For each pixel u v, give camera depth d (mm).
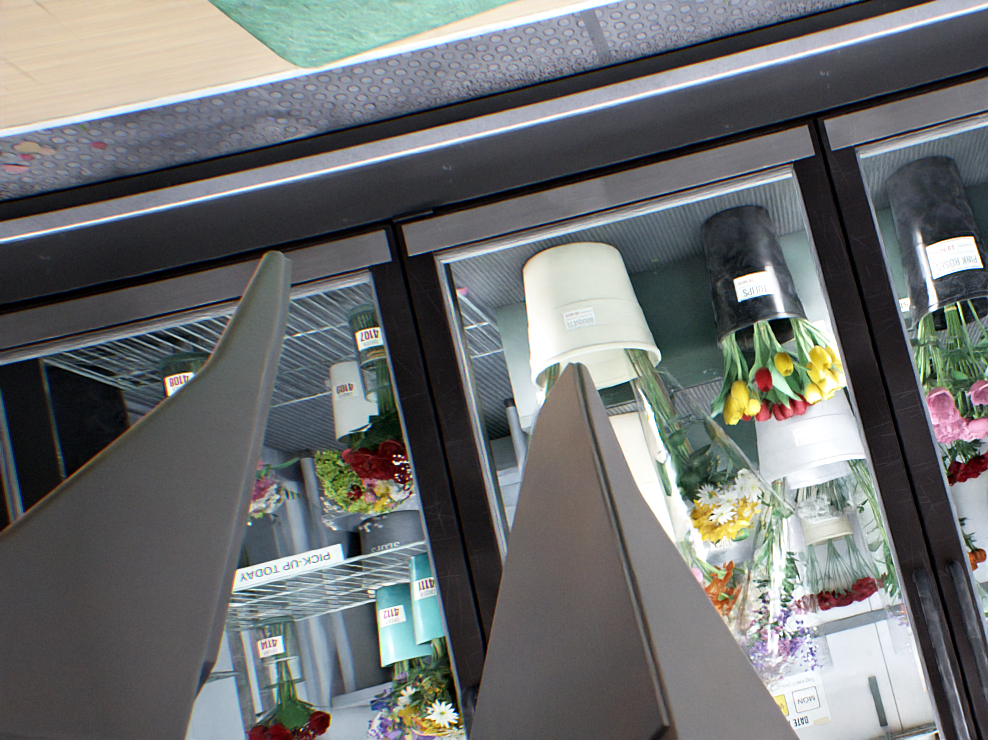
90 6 295
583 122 1932
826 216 1857
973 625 1704
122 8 298
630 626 139
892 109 1877
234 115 1842
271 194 1927
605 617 145
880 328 1830
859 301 1837
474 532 1803
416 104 1926
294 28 201
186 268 1918
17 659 90
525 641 162
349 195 1924
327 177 1929
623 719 136
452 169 1926
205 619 102
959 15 1936
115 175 1934
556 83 1942
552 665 154
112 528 103
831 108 1927
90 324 1860
